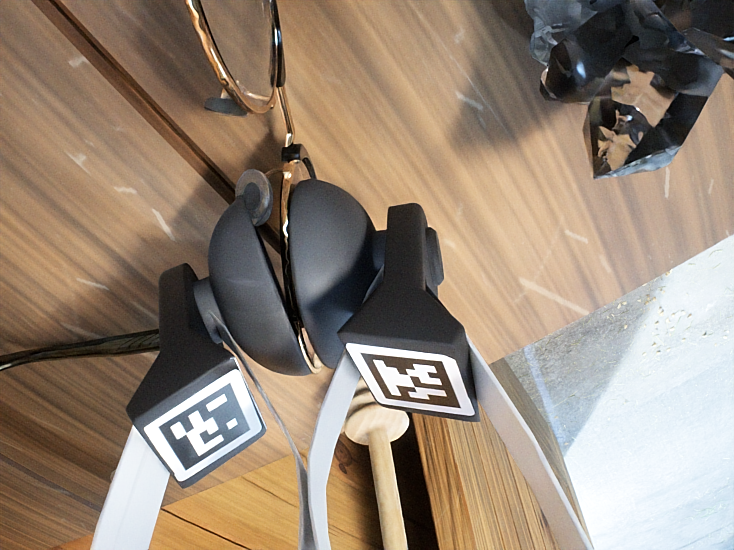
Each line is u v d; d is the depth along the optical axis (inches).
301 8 4.83
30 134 5.21
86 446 8.73
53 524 10.57
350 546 30.24
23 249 6.10
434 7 4.94
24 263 6.23
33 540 11.09
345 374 3.92
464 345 3.47
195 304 4.64
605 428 68.45
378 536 33.44
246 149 5.68
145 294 6.76
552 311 7.77
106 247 6.24
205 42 3.12
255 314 4.32
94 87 5.02
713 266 51.50
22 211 5.78
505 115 5.75
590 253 7.14
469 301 7.45
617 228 6.92
